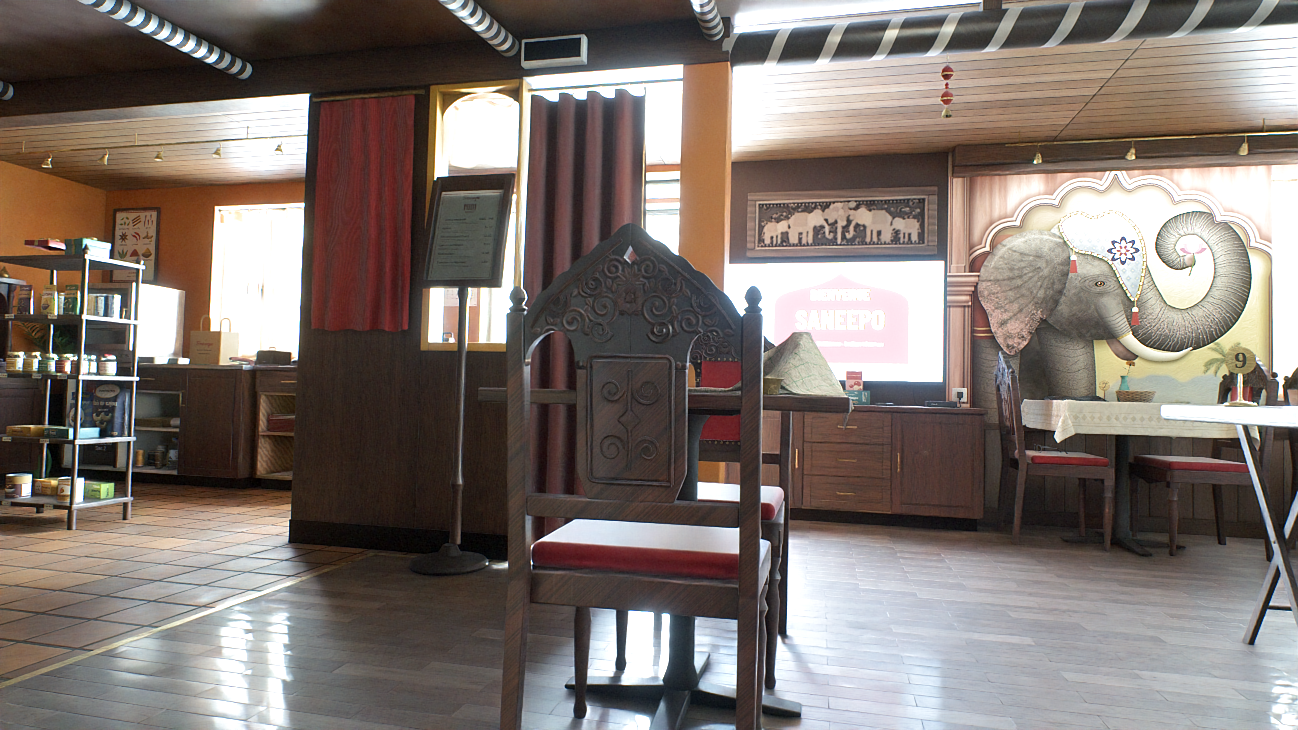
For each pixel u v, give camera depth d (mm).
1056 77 3424
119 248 5879
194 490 4816
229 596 2471
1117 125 3994
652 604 1231
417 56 3258
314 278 3316
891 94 3663
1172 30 2614
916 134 4208
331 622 2226
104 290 5496
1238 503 4072
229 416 4904
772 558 1812
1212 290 4143
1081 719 1679
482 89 3213
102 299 3737
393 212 3261
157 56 3447
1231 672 2000
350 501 3266
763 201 4703
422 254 3054
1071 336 4297
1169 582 2996
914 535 3881
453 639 2104
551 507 1223
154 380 5060
